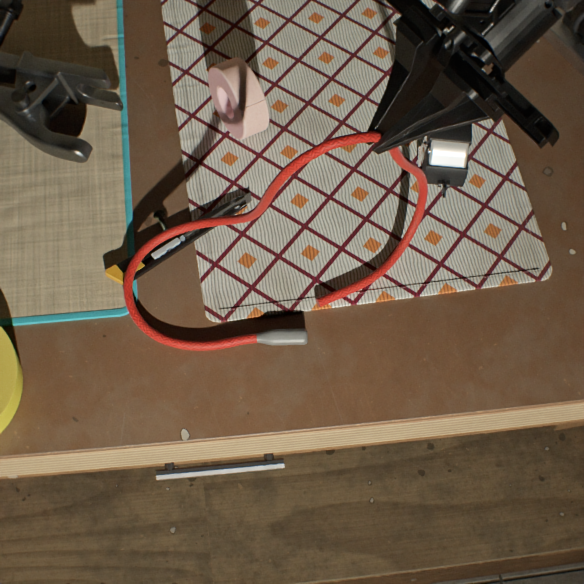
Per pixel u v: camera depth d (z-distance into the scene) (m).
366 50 1.026
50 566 1.473
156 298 0.889
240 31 1.031
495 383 0.865
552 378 0.870
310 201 0.939
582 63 1.017
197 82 0.998
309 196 0.941
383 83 1.007
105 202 0.929
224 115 0.961
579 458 1.585
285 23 1.039
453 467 1.571
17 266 0.895
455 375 0.867
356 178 0.953
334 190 0.945
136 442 0.828
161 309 0.885
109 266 0.898
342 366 0.867
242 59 1.014
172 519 1.515
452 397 0.858
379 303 0.896
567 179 0.967
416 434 0.878
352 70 1.013
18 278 0.889
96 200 0.929
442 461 1.575
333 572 1.489
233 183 0.944
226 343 0.863
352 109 0.990
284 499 1.537
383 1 1.059
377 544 1.511
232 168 0.952
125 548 1.491
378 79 1.009
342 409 0.849
